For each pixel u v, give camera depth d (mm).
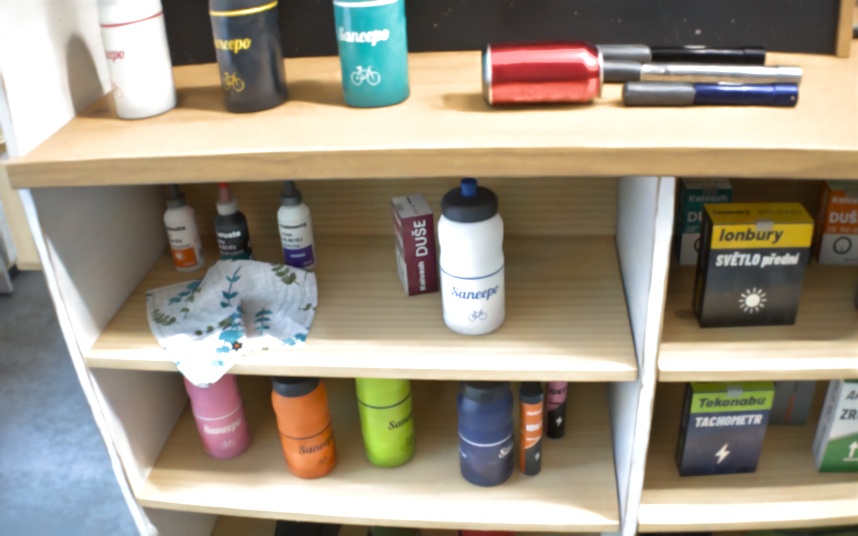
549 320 959
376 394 1039
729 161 715
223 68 842
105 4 812
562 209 1127
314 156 758
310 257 1089
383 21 799
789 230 852
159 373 1158
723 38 978
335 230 1183
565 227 1141
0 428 1753
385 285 1052
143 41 837
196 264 1113
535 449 1047
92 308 967
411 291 1021
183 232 1082
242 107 856
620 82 875
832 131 731
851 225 996
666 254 787
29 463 1646
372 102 838
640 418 895
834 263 1028
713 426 1003
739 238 861
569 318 960
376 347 931
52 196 873
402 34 824
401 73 838
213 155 768
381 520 1029
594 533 1290
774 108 791
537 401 1007
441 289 1035
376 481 1084
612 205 1116
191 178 783
